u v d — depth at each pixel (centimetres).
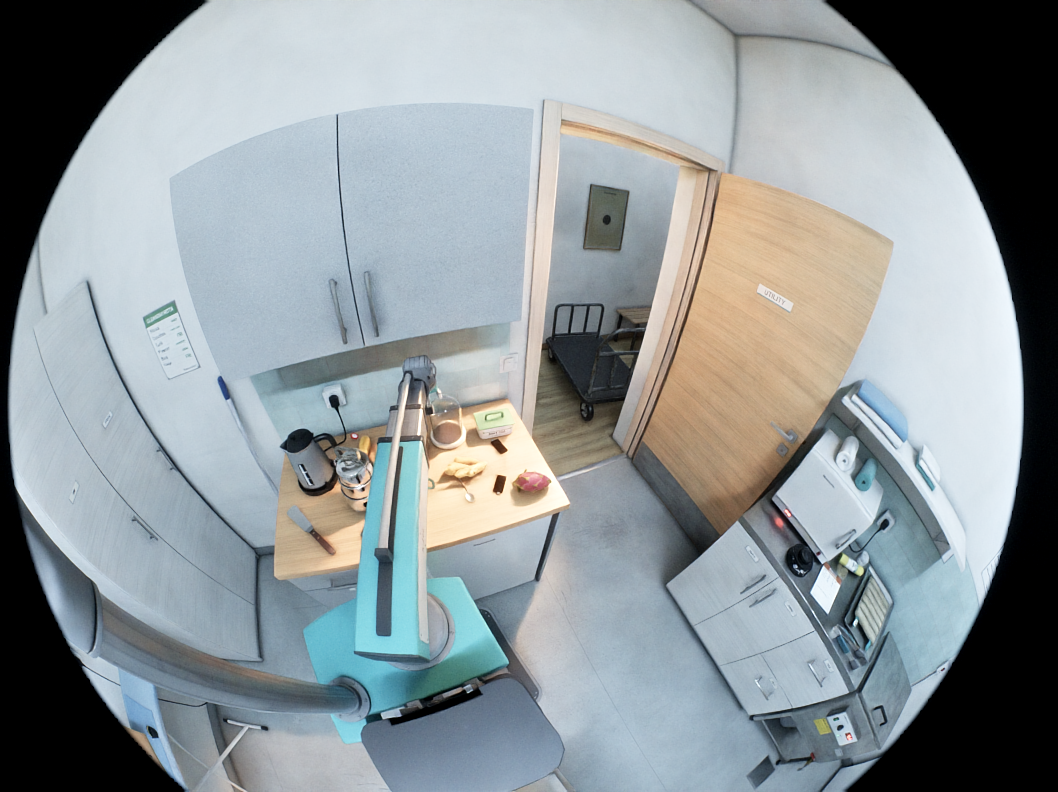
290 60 33.1
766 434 123.5
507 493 109.8
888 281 53.8
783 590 78.1
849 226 57.3
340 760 66.0
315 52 35.3
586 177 249.8
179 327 66.6
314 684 24.9
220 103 29.8
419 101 62.0
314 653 37.2
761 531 93.9
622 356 366.5
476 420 128.3
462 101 66.3
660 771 68.2
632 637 137.7
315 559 82.1
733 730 76.6
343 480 89.2
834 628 52.4
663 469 204.4
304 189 46.8
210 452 100.2
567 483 223.6
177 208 31.0
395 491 50.2
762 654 81.3
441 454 122.0
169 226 45.3
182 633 56.2
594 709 106.1
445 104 46.3
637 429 227.8
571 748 88.5
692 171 120.5
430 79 57.7
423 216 62.4
